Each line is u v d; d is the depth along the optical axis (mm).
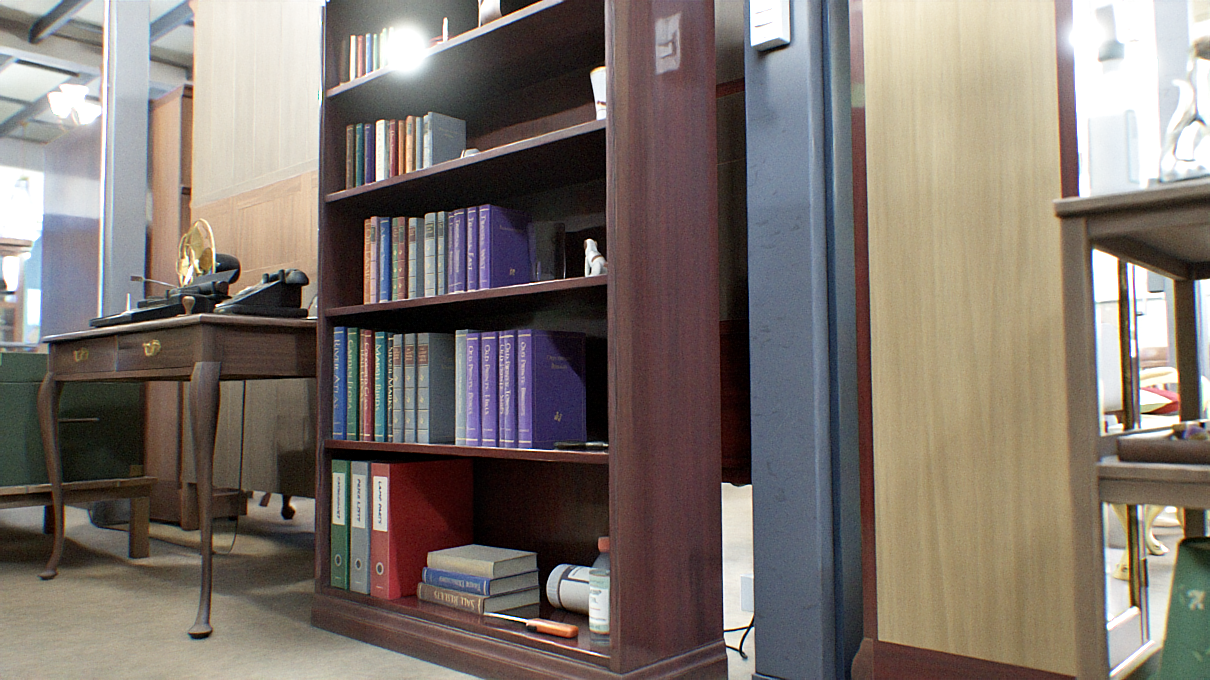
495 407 1921
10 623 2331
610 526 1627
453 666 1906
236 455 3636
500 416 1915
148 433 4280
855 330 1843
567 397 1924
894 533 1675
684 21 1829
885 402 1696
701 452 1808
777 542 1799
